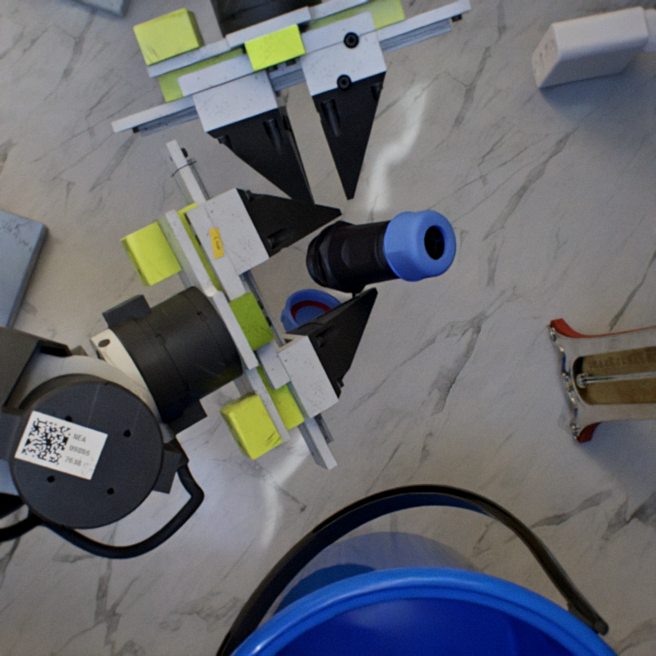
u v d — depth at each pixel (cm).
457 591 43.5
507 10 71.5
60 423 33.4
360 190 71.0
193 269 43.8
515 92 71.2
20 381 37.4
